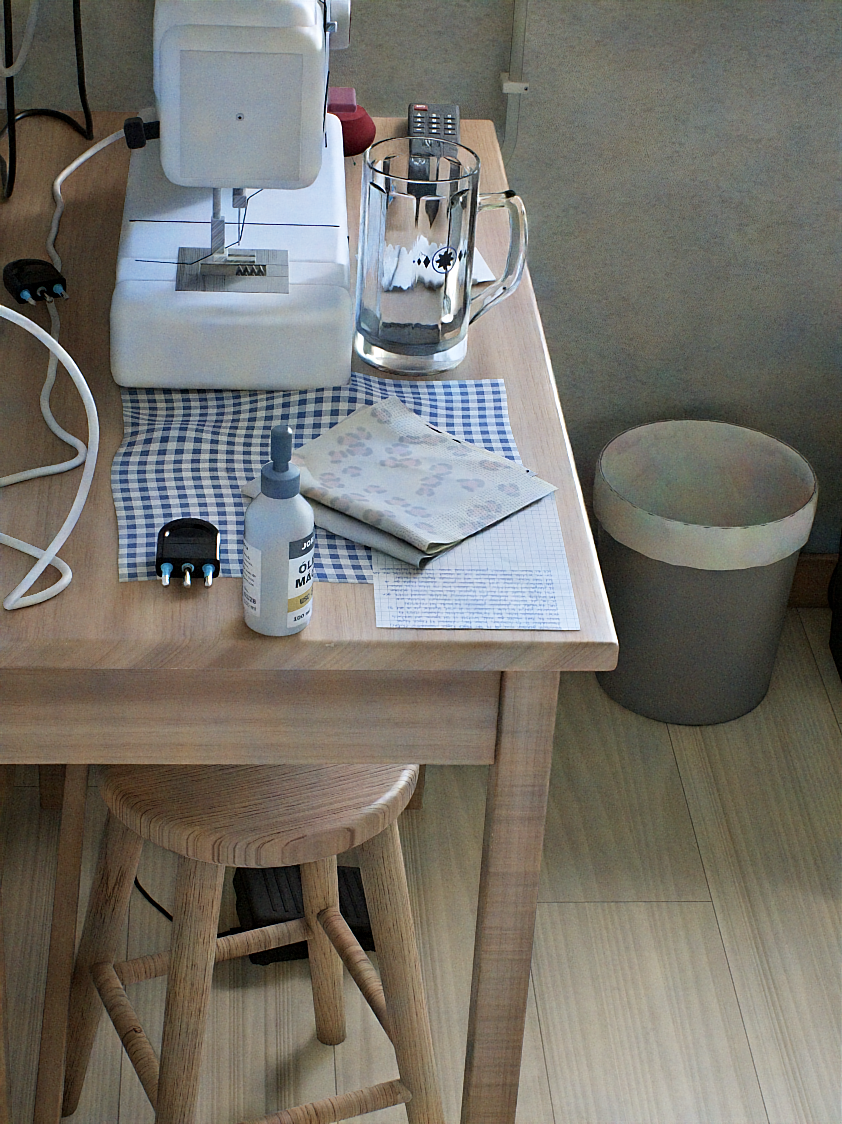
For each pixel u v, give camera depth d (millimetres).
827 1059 2266
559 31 2536
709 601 2601
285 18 1616
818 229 2675
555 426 1733
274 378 1731
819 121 2608
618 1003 2317
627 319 2718
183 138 1637
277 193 1875
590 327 2721
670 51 2555
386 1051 2246
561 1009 2306
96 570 1542
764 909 2445
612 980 2344
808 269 2700
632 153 2613
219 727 1563
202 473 1650
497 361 1813
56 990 2019
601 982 2341
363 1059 2235
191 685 1544
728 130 2607
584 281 2690
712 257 2685
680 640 2634
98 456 1664
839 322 2738
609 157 2614
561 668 1508
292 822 1787
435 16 2519
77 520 1592
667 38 2548
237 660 1488
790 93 2589
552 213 2644
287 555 1456
